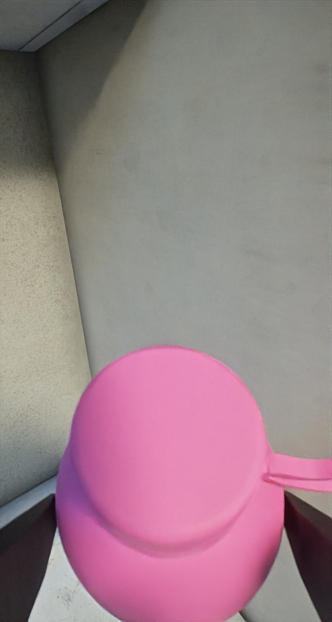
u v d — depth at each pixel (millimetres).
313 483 98
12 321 485
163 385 78
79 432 73
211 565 82
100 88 324
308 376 236
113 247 397
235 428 71
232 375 79
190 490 65
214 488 65
